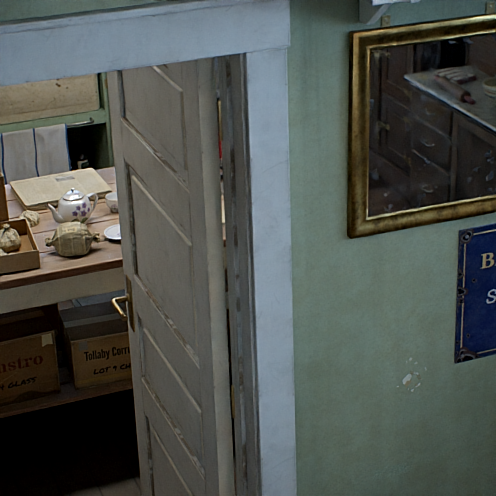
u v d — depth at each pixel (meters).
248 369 3.164
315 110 2.924
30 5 2.597
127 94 3.592
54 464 4.941
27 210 5.113
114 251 4.769
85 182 5.296
